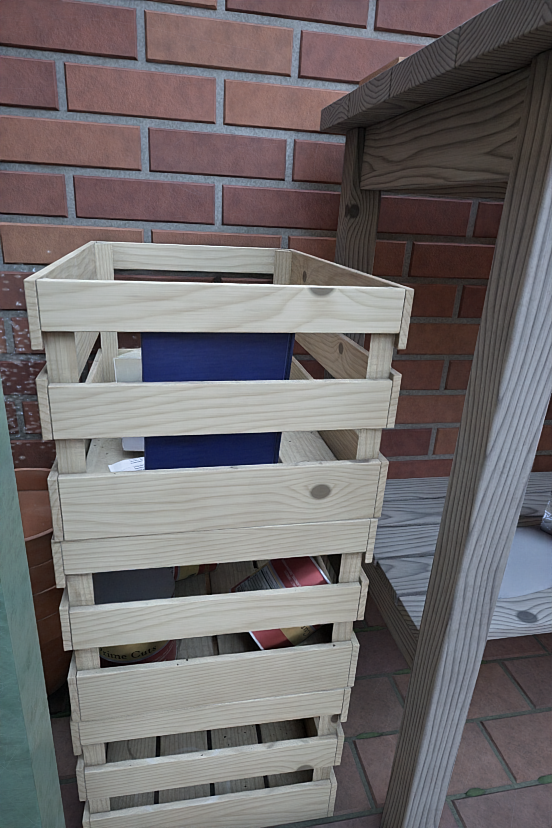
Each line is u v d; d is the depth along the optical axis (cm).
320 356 65.7
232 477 45.7
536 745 76.6
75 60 69.1
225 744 72.9
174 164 75.6
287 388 43.6
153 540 46.5
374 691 83.9
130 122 72.9
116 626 49.2
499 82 40.6
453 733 53.6
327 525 49.5
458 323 93.8
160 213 77.6
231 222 79.9
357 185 70.3
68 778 69.0
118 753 70.9
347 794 68.7
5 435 26.3
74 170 73.8
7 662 26.9
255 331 41.3
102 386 40.4
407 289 42.7
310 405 44.7
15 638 27.3
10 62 67.6
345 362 57.0
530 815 67.5
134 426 42.1
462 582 45.9
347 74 75.5
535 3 30.6
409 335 92.6
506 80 39.8
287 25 72.2
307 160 78.7
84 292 37.6
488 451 41.3
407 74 46.8
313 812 65.0
